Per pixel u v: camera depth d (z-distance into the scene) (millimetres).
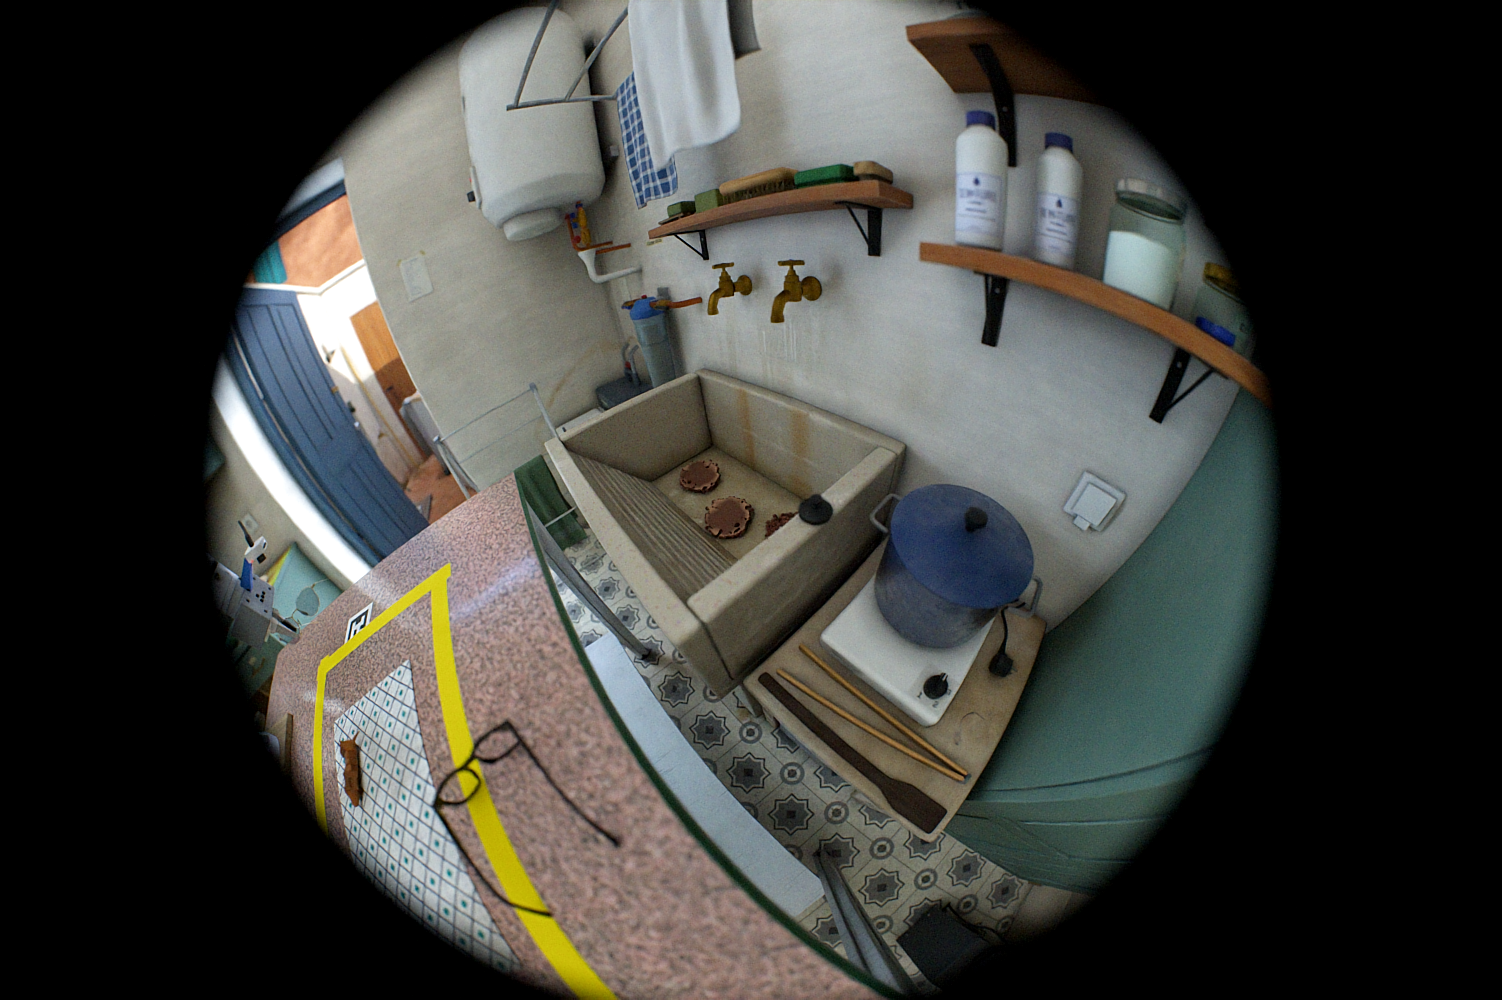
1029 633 464
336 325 1411
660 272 886
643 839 159
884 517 703
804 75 251
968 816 340
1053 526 405
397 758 163
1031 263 181
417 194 469
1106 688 197
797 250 523
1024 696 401
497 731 192
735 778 790
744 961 74
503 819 152
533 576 376
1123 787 80
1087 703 217
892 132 259
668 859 147
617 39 302
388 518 1289
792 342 678
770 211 432
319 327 1159
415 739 189
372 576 386
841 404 672
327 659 233
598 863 138
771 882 413
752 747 866
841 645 482
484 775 182
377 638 286
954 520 402
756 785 767
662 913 108
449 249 685
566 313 1154
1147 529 253
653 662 1127
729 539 824
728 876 137
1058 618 445
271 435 433
